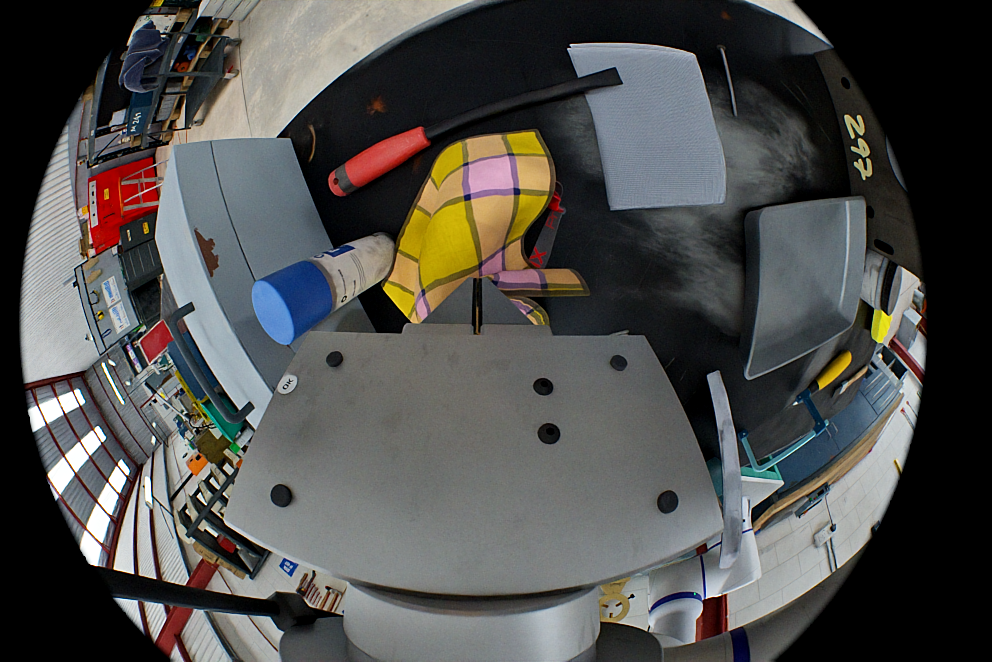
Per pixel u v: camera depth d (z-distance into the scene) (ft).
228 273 0.527
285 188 0.742
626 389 0.225
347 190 0.741
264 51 2.237
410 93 0.611
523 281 0.518
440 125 0.611
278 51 2.289
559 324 0.885
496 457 0.182
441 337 0.286
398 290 0.914
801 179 0.301
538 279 0.531
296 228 0.789
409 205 0.809
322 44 2.287
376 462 0.175
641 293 0.752
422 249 0.590
